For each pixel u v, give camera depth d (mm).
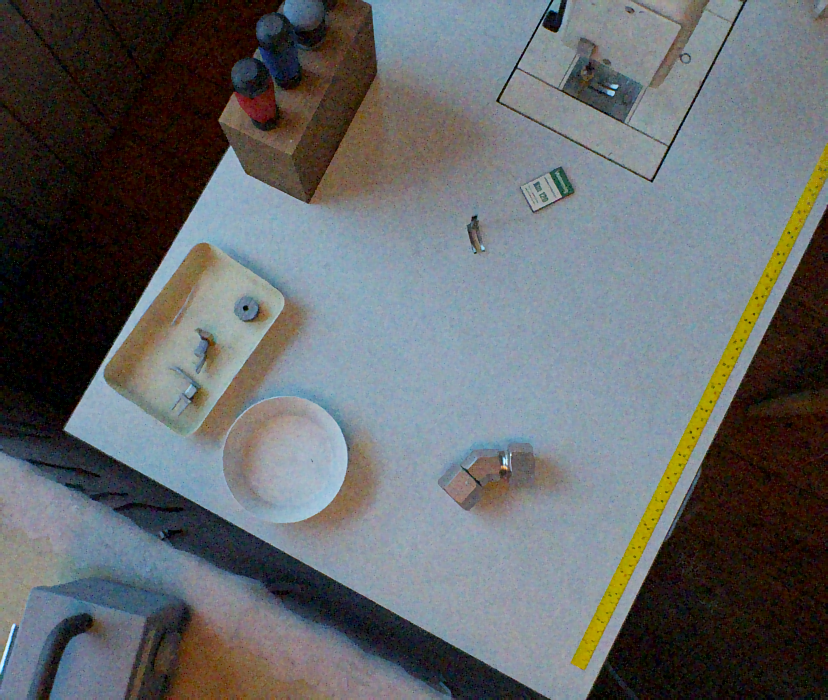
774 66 1077
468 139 1060
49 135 1650
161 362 1019
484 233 1045
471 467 977
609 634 989
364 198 1049
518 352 1028
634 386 1025
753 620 1757
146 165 1857
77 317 1814
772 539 1777
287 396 987
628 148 1061
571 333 1032
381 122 1061
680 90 1071
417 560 997
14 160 1588
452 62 1071
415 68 1070
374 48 1008
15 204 1661
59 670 750
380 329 1029
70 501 900
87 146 1790
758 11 1085
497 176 1054
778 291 1042
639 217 1050
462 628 988
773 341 1828
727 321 1036
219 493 1003
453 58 1072
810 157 1063
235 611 885
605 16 866
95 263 1829
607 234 1047
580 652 986
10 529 896
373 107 1063
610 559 1000
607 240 1046
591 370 1027
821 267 1850
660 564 1768
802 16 1085
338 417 1016
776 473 1794
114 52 1715
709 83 1073
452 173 1054
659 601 1759
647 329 1034
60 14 1507
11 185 1617
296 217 1044
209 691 879
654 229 1049
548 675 983
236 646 885
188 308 1027
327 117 958
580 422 1019
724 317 1037
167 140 1864
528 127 1063
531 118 1066
